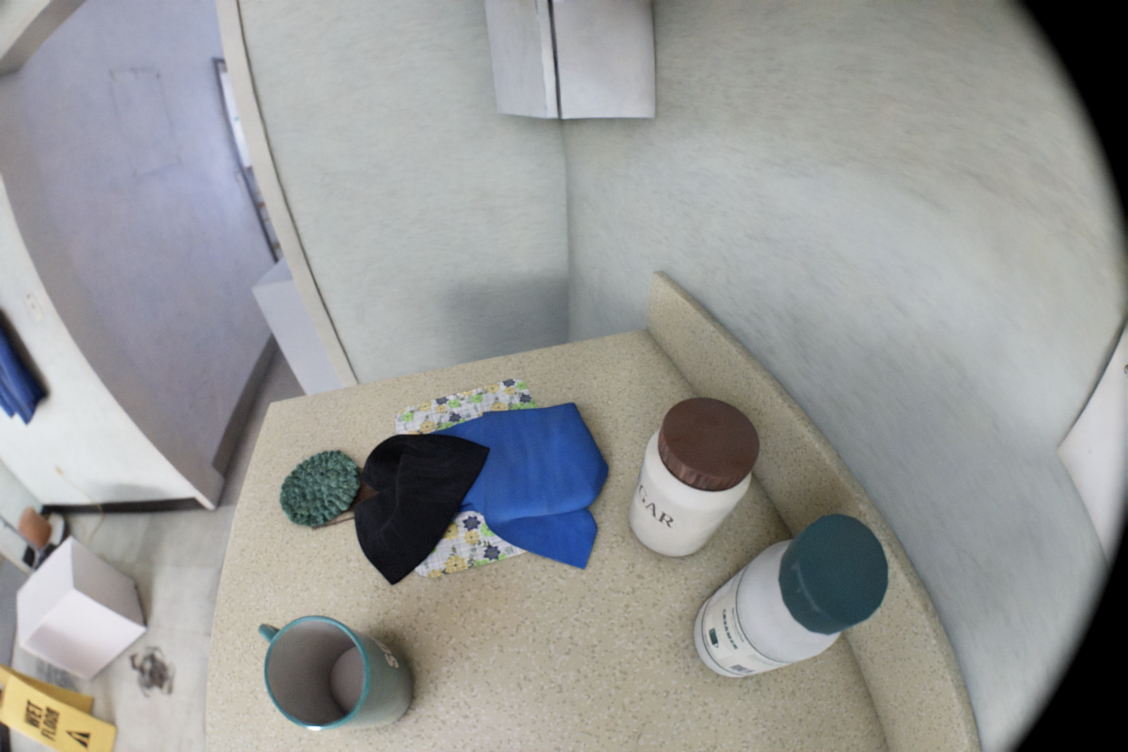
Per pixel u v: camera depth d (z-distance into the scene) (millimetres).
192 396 1416
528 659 247
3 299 508
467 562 318
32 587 511
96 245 836
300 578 309
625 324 685
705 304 420
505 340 1090
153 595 996
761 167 265
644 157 462
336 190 735
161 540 1218
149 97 978
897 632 134
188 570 1119
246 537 344
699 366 430
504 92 556
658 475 258
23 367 652
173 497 1296
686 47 287
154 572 1084
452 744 193
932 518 138
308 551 333
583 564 304
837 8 108
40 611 455
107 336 892
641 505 290
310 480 392
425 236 851
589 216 735
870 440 205
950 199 101
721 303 387
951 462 126
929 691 77
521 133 733
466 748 190
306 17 472
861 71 123
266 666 168
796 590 132
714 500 233
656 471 261
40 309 609
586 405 456
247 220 2099
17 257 475
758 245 303
